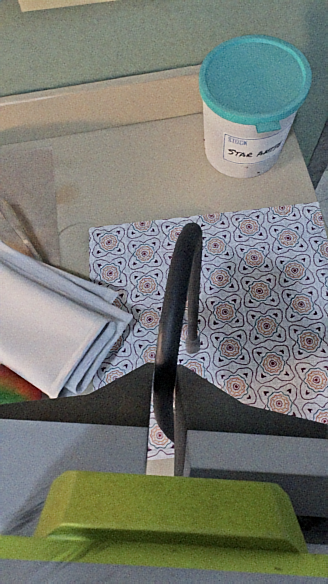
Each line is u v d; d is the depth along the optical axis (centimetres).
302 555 5.1
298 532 5.6
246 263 55.0
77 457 7.8
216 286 54.0
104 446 8.2
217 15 52.9
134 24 52.3
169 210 58.8
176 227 57.6
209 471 7.8
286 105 48.0
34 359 43.2
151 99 60.7
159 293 54.1
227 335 51.6
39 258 54.4
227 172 59.3
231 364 50.3
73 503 5.4
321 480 7.9
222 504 5.5
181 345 51.5
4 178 62.2
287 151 61.3
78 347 42.4
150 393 11.3
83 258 56.8
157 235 57.3
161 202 59.3
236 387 49.3
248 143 52.4
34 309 46.6
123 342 52.0
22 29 50.7
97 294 49.3
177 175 60.9
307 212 57.3
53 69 56.2
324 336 50.9
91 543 5.1
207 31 54.7
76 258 56.8
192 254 14.2
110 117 62.6
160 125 64.4
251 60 51.3
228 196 59.1
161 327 13.4
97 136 64.3
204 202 58.9
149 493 5.6
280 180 59.5
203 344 51.4
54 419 9.2
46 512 5.6
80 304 47.3
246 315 52.4
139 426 9.2
